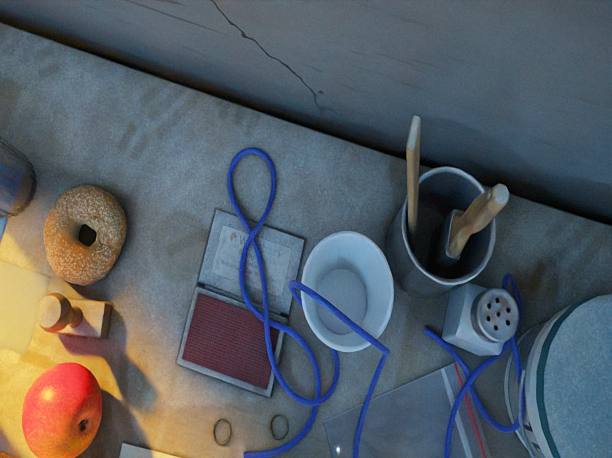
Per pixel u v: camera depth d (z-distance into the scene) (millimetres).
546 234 566
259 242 563
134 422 538
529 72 418
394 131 583
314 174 581
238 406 539
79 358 549
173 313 556
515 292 548
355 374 543
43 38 614
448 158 600
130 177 583
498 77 436
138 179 583
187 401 540
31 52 610
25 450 535
